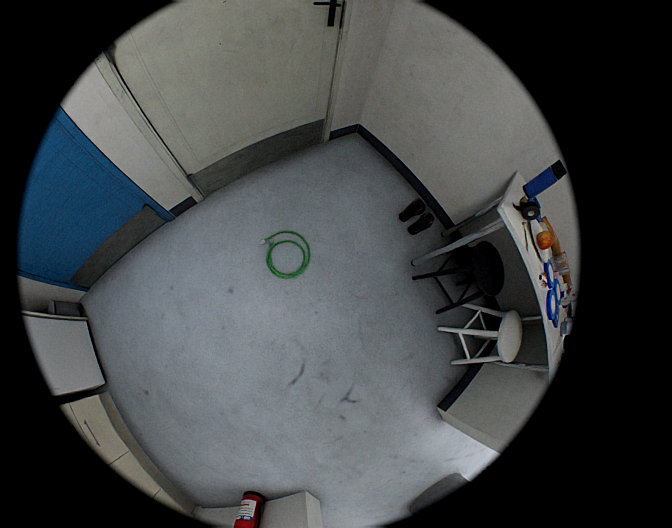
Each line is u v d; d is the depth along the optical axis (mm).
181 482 540
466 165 753
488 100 399
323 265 1056
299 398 837
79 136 308
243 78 602
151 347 876
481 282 584
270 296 1000
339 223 1136
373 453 704
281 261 1058
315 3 312
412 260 1065
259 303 987
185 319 944
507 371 538
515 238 358
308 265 1054
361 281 1032
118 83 282
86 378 569
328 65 708
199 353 891
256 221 1129
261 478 639
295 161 1281
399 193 1224
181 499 423
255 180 1223
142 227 985
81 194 496
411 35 446
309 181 1226
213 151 896
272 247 1055
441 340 922
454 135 712
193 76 471
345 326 958
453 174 872
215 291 999
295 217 1141
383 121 1106
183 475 575
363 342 932
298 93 826
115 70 229
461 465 534
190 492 508
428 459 634
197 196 1103
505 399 405
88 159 419
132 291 973
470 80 407
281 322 960
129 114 422
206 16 253
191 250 1067
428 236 1129
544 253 322
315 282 1027
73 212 510
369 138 1337
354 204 1180
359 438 749
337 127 1260
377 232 1125
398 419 778
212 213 1144
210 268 1037
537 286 302
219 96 627
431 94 661
